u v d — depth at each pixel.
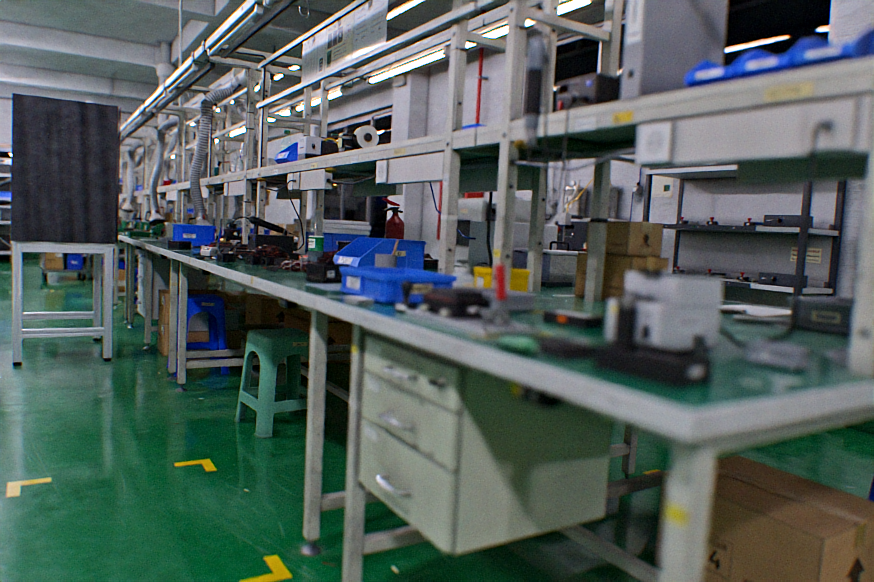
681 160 1.346
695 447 0.814
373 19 2.554
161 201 7.070
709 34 1.542
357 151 2.704
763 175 1.583
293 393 3.464
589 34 1.967
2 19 8.369
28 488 2.313
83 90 11.531
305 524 1.984
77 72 11.420
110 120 4.254
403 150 2.368
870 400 0.978
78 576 1.770
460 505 1.317
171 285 3.959
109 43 9.058
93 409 3.309
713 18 1.544
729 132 1.251
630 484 2.257
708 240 4.828
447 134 2.112
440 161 2.148
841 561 1.652
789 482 1.965
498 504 1.368
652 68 1.453
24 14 8.121
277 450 2.880
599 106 1.546
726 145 1.257
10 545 1.906
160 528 2.084
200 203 4.893
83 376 3.965
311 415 1.940
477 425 1.318
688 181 4.978
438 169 2.158
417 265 2.815
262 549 1.992
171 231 5.107
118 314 6.519
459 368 1.288
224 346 4.239
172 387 3.839
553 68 2.278
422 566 1.948
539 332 1.336
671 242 5.173
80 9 7.843
